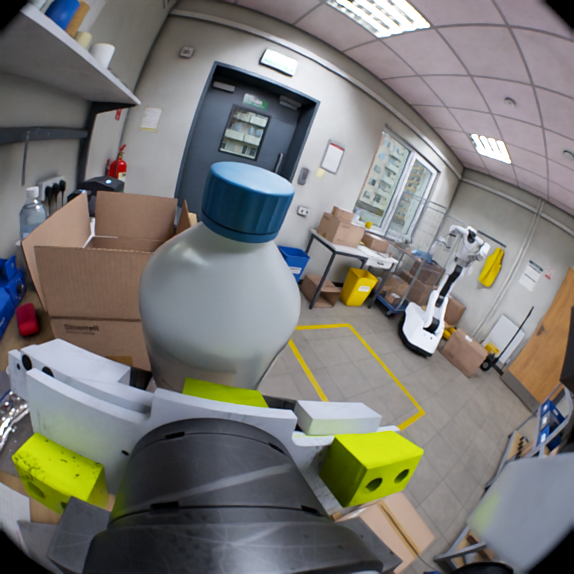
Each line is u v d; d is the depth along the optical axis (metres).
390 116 2.210
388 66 1.530
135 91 1.205
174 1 0.732
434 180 3.180
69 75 0.254
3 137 0.175
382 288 3.182
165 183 1.776
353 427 0.095
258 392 0.080
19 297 0.291
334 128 2.091
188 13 0.898
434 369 2.204
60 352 0.062
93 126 0.729
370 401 1.588
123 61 0.730
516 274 2.463
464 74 1.017
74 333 0.244
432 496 0.849
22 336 0.250
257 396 0.076
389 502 0.655
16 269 0.282
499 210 2.701
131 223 0.470
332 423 0.092
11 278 0.262
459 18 0.454
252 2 0.954
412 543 0.430
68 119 0.519
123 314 0.270
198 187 2.190
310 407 0.101
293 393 1.481
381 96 2.022
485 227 2.965
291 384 1.549
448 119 1.983
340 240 2.362
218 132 1.959
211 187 0.073
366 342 2.318
